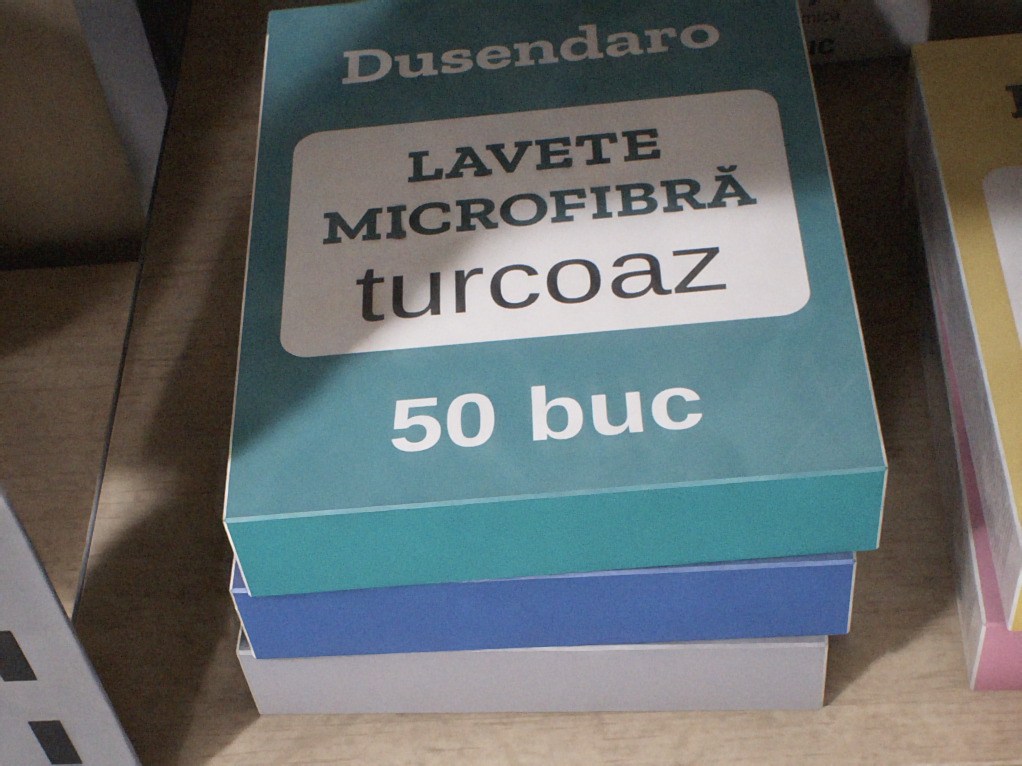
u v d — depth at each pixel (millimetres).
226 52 661
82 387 808
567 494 403
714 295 433
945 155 496
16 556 386
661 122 473
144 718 490
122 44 757
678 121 472
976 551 454
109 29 751
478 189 466
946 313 494
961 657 471
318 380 432
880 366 533
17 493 774
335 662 463
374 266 453
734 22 494
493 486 406
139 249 883
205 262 595
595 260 445
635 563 423
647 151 467
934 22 603
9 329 835
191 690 494
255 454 421
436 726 477
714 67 483
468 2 513
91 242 880
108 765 455
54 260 890
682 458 405
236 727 485
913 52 524
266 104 497
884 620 480
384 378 430
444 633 448
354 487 411
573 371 424
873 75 611
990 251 473
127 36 753
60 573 745
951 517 485
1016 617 433
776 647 445
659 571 425
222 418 553
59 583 742
